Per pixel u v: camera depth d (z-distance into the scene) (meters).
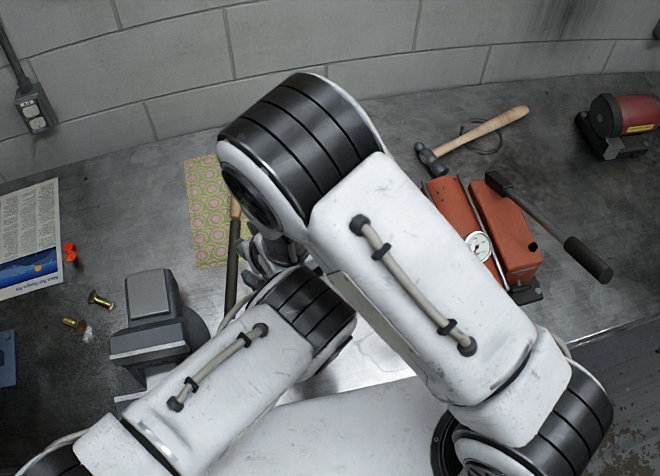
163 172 1.199
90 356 1.004
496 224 1.021
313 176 0.329
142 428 0.383
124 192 1.175
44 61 0.966
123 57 1.026
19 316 1.039
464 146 1.233
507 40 1.231
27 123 1.033
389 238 0.340
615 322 1.035
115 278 1.080
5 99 1.011
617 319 1.038
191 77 1.128
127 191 1.176
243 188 0.350
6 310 1.044
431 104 1.292
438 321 0.335
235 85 1.183
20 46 0.913
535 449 0.349
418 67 1.262
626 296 1.062
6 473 0.951
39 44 0.926
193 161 1.210
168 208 1.155
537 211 0.898
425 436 0.508
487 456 0.368
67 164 1.216
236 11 1.006
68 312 1.045
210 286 1.073
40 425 0.937
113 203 1.162
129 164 1.211
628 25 1.236
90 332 1.026
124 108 1.149
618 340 1.772
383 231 0.340
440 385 0.360
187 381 0.414
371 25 1.117
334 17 1.077
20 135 1.114
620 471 1.726
